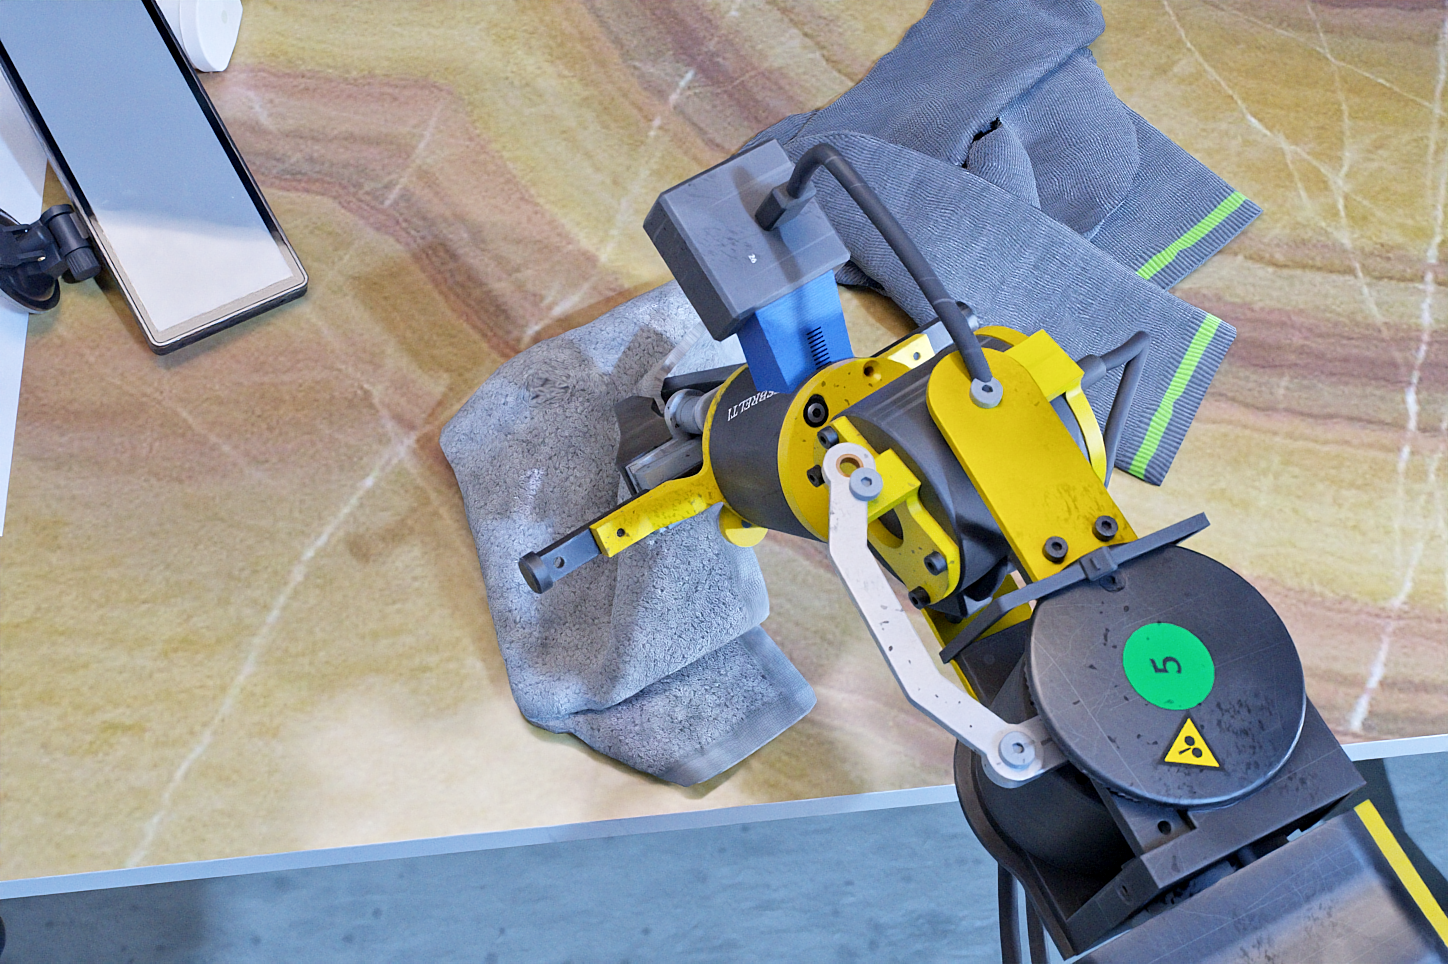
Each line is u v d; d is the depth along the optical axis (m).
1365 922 0.329
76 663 0.617
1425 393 0.682
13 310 0.691
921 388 0.402
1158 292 0.686
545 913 1.347
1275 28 0.776
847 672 0.620
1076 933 0.385
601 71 0.758
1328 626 0.632
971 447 0.380
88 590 0.631
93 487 0.652
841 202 0.681
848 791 0.598
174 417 0.668
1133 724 0.344
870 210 0.397
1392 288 0.707
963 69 0.734
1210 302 0.702
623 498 0.601
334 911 1.346
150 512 0.647
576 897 1.354
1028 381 0.392
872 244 0.674
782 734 0.608
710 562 0.595
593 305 0.697
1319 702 0.617
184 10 0.722
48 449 0.660
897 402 0.400
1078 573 0.358
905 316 0.696
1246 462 0.665
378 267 0.704
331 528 0.645
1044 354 0.401
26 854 0.583
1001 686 0.419
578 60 0.761
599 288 0.701
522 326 0.691
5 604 0.628
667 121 0.744
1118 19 0.778
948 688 0.360
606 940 1.338
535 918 1.345
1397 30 0.777
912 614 0.632
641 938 1.339
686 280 0.450
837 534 0.377
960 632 0.399
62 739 0.603
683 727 0.596
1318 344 0.693
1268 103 0.755
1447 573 0.643
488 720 0.609
